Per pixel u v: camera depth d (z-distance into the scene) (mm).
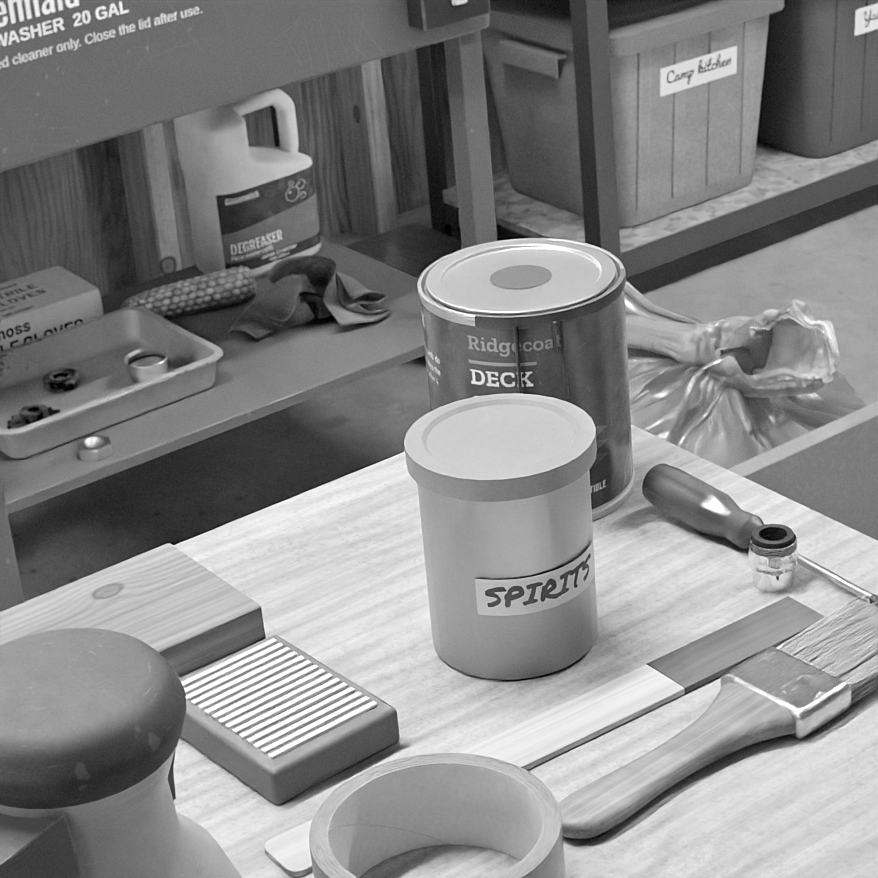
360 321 2812
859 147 3630
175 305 2881
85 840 768
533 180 3501
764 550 1054
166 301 2876
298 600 1098
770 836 890
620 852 890
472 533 982
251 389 2681
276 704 976
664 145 3341
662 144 3338
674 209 3412
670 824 904
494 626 1001
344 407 3115
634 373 2064
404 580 1107
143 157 3260
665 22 3222
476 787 888
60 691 765
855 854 874
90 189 3319
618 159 3308
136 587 1084
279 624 1078
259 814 936
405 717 995
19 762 742
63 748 742
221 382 2707
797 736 948
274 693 984
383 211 3558
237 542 1157
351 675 1031
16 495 2476
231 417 2615
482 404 1032
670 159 3362
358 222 3611
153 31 2365
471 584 995
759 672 975
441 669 1029
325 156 3564
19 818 757
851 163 3563
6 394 2723
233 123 2894
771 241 3547
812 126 3558
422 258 3401
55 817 755
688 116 3348
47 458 2556
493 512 974
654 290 3401
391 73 3590
